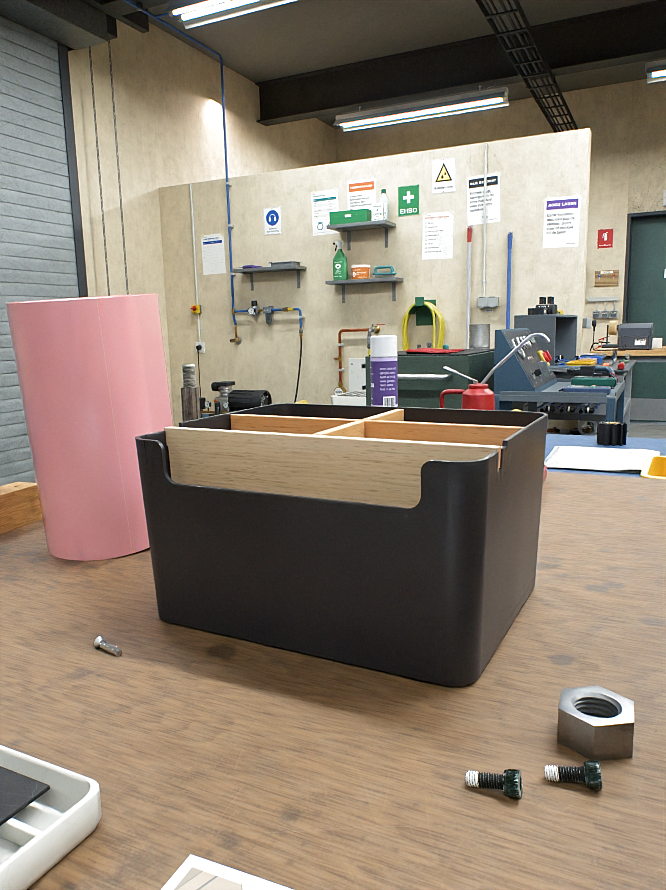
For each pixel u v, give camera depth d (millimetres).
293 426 474
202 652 387
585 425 7211
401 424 436
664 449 1228
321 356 5004
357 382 4900
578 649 380
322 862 233
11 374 4162
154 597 469
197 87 5745
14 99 4076
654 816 251
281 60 5986
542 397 2654
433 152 4414
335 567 358
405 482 366
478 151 4293
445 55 5797
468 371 2798
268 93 6553
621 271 7027
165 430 438
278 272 5042
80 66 4617
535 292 4285
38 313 502
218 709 329
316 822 252
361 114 6166
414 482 364
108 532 546
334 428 417
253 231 5075
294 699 336
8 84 4035
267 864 233
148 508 413
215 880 226
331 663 371
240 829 249
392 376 1618
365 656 361
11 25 4032
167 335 5569
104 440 531
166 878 228
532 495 428
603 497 707
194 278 5370
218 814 257
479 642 342
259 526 376
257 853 238
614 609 432
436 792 267
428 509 326
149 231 5312
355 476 380
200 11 4001
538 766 281
